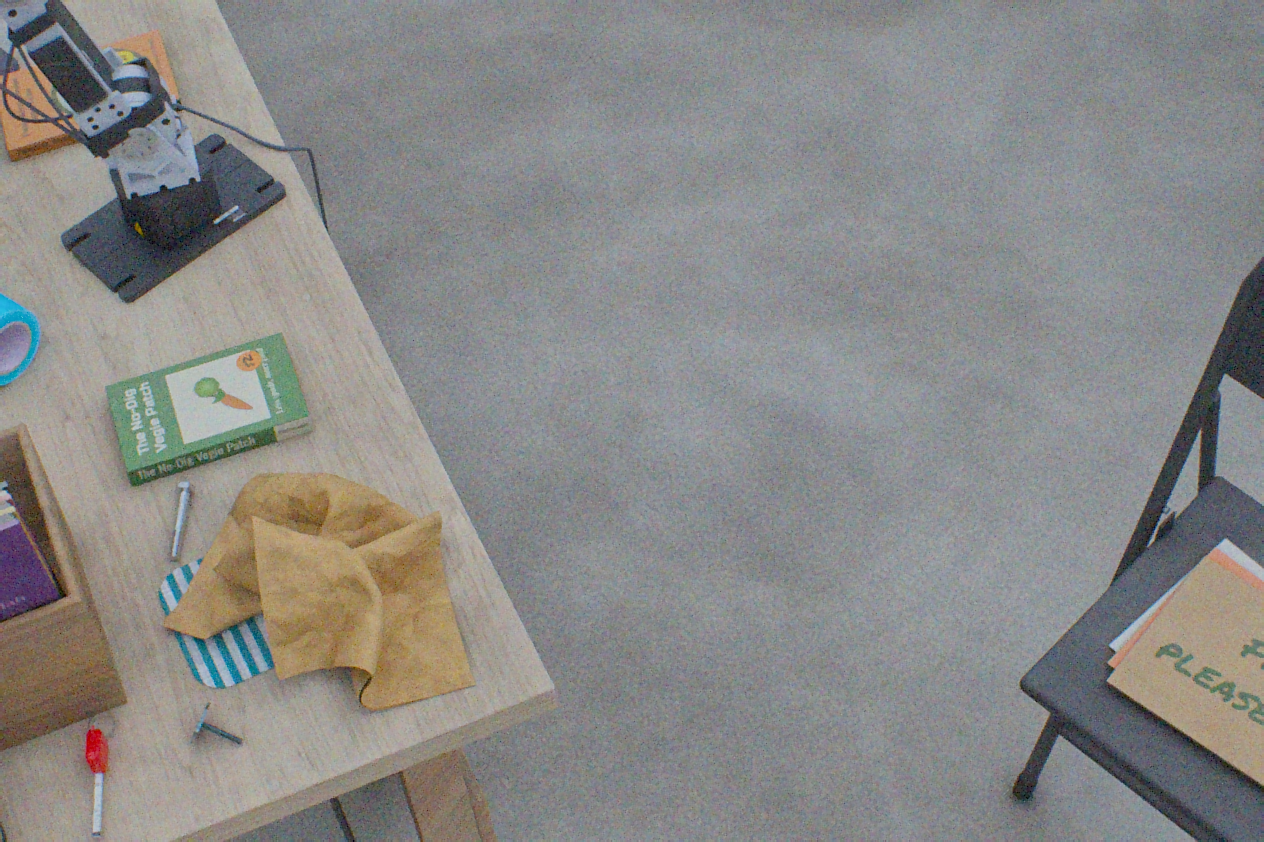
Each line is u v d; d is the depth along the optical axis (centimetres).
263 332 187.9
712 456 272.7
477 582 169.0
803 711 246.7
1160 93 317.7
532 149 312.5
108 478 177.2
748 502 267.6
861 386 279.8
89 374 185.2
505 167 310.1
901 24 329.8
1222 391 277.3
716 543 263.4
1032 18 330.3
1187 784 188.2
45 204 200.2
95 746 155.7
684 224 301.0
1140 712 193.7
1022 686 197.1
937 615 255.1
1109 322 286.2
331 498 166.4
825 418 276.3
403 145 314.1
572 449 274.2
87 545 172.5
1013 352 283.0
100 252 194.0
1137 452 270.9
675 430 275.8
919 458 271.4
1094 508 265.1
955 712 245.8
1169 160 307.6
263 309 189.7
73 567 156.0
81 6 221.0
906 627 254.1
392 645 164.2
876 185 305.3
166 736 159.9
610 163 309.9
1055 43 326.0
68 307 190.8
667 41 328.3
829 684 249.1
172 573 170.1
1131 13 330.9
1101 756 225.2
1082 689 195.7
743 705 247.5
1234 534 207.0
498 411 278.8
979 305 288.9
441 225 302.4
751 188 305.5
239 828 157.0
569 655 253.0
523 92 321.2
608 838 236.3
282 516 169.6
